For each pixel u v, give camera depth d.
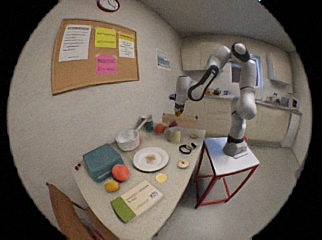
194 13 0.817
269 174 0.507
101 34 0.429
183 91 0.599
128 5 0.477
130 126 0.869
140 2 0.567
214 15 0.727
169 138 0.667
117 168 0.357
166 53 1.268
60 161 0.320
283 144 0.658
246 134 1.304
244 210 0.324
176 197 0.275
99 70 0.519
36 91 0.171
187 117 0.964
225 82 1.717
